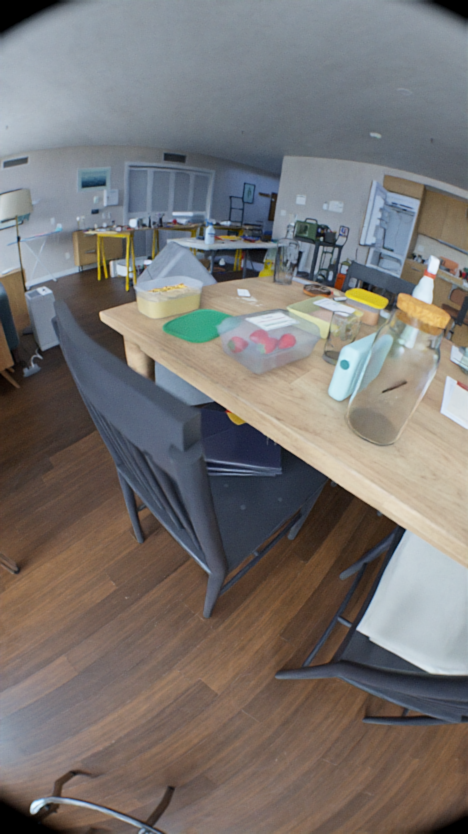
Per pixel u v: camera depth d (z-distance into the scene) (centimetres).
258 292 86.8
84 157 277.2
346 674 30.1
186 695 53.9
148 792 20.9
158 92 133.1
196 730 44.6
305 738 43.4
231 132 278.8
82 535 89.8
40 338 180.4
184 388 143.4
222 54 74.6
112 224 393.1
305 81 108.1
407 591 44.5
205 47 63.7
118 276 368.1
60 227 312.6
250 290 87.7
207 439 62.0
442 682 12.4
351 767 31.5
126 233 265.2
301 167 394.9
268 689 57.9
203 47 63.5
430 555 47.2
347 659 35.9
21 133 128.1
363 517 111.2
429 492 31.3
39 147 199.9
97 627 65.4
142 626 69.5
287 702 54.3
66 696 42.9
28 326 220.1
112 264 356.3
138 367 72.6
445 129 108.4
